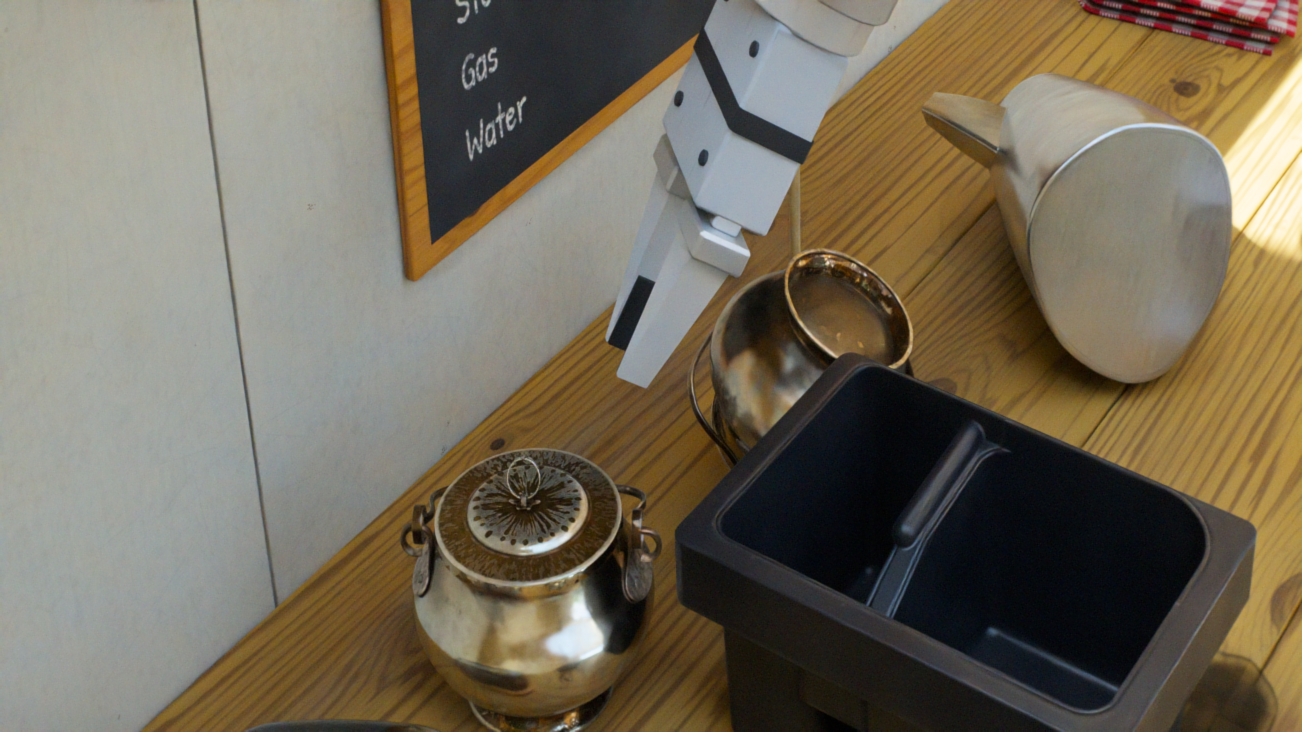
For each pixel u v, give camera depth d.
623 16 1.241
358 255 1.109
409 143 1.109
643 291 0.986
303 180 1.060
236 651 1.089
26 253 0.920
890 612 0.979
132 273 0.977
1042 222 1.172
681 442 1.204
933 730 0.909
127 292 0.977
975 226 1.358
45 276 0.933
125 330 0.982
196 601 1.067
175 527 1.041
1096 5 1.574
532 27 1.171
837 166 1.422
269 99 1.026
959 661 0.897
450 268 1.177
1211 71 1.498
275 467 1.094
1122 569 1.006
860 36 0.907
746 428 1.097
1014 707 0.875
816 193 1.397
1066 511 1.016
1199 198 1.181
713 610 0.970
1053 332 1.193
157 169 0.975
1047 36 1.547
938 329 1.274
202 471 1.048
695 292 0.948
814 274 1.135
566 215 1.257
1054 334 1.194
